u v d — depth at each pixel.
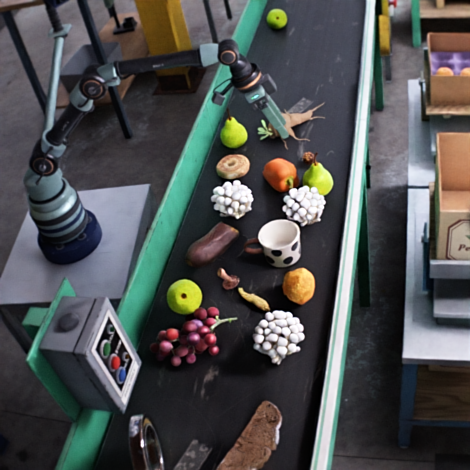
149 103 3.580
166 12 3.257
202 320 1.340
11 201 3.167
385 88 3.262
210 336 1.255
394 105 3.140
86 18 2.848
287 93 1.935
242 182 1.668
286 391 1.201
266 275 1.423
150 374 1.287
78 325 1.019
